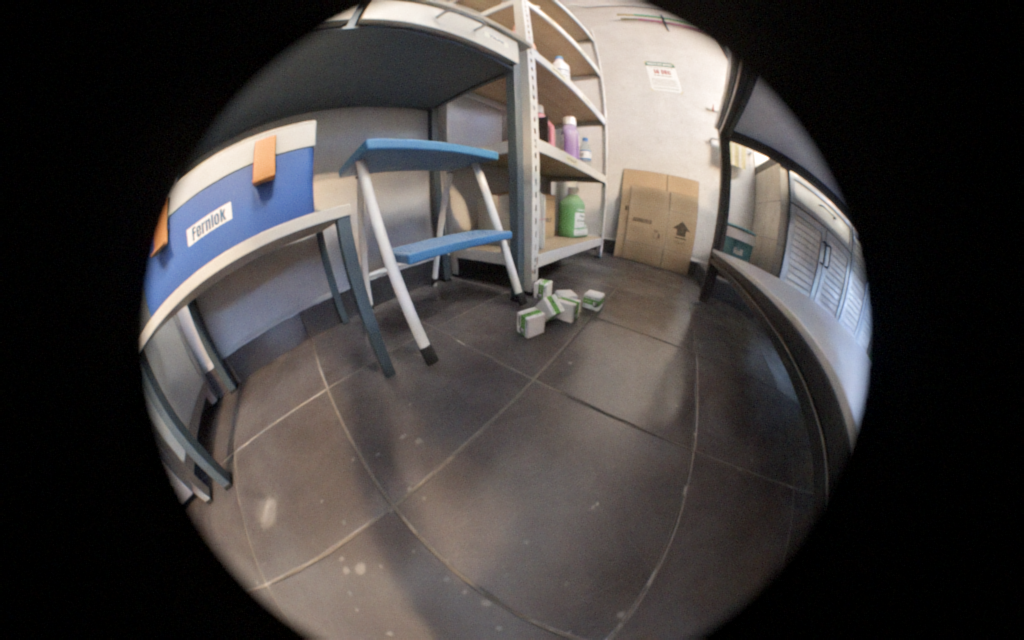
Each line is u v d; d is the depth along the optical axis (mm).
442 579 125
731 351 412
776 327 154
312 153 162
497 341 490
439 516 191
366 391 358
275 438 231
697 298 725
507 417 319
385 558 134
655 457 235
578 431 290
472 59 218
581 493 212
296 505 150
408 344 487
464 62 227
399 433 288
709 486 170
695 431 253
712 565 71
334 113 276
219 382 254
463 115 602
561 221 1009
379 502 195
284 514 129
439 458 259
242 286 297
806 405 57
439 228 633
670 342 464
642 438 265
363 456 247
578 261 1117
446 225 806
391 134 462
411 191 629
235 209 100
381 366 373
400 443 274
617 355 433
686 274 1005
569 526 179
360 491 201
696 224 864
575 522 182
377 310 659
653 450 245
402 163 364
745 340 450
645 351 440
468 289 770
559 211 992
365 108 338
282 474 181
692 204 833
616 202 1177
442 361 434
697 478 188
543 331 511
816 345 57
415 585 113
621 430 283
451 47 159
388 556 137
